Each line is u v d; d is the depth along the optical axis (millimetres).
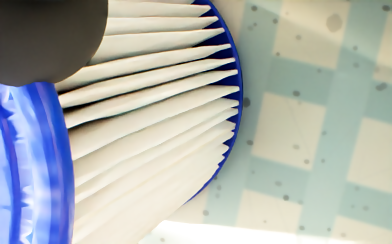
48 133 118
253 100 243
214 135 219
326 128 237
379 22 218
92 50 122
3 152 121
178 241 273
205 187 261
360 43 223
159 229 274
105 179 141
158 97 166
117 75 159
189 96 200
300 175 246
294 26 229
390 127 229
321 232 251
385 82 225
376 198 239
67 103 130
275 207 254
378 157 234
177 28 201
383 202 239
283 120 242
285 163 247
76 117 128
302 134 241
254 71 239
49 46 111
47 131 118
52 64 114
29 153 120
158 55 169
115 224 156
